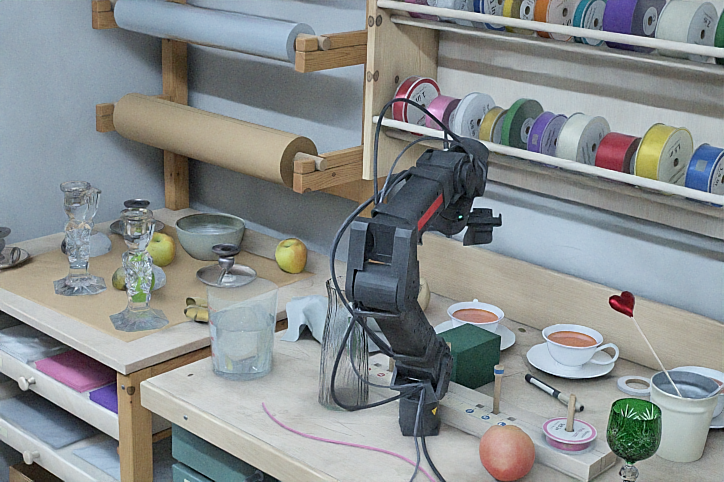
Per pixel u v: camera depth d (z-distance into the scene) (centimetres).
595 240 208.1
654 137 178.8
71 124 264.3
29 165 258.9
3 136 252.3
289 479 169.3
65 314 217.3
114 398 220.5
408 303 153.1
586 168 183.0
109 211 278.1
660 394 169.6
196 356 210.2
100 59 265.8
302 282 237.7
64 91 260.9
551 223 213.9
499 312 209.7
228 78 267.4
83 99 265.1
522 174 213.9
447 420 180.3
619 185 184.3
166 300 225.7
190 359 209.3
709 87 185.2
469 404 180.7
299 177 219.6
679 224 193.9
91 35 262.5
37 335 247.3
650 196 180.6
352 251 153.2
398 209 155.0
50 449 236.4
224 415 180.9
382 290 152.1
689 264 196.2
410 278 152.2
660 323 199.5
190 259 248.6
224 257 235.2
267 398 187.0
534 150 193.5
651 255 200.9
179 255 250.7
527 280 217.2
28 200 260.8
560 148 189.3
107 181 275.5
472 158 175.5
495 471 162.1
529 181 213.1
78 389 225.5
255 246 258.2
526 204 216.9
